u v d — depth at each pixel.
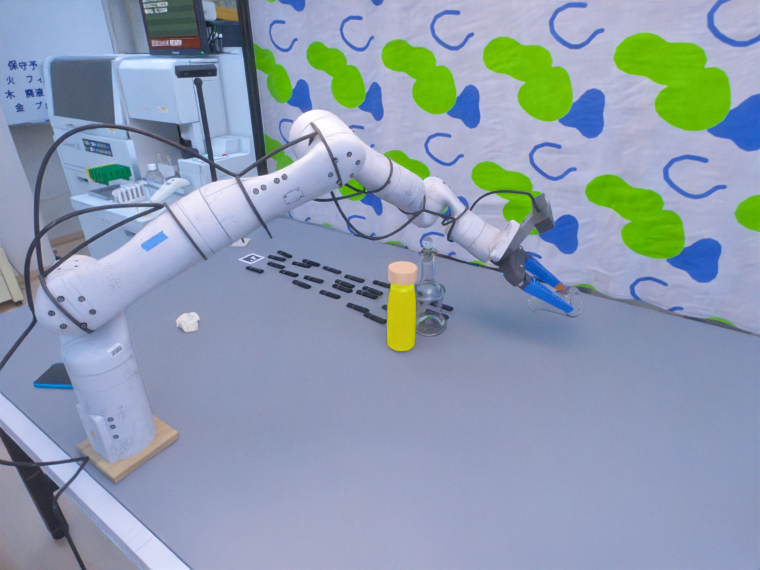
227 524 0.667
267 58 1.613
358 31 1.369
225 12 2.326
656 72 1.000
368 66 1.395
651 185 1.086
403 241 1.573
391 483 0.723
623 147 1.100
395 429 0.824
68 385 0.933
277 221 1.809
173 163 2.228
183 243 0.637
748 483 0.714
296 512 0.682
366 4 1.324
